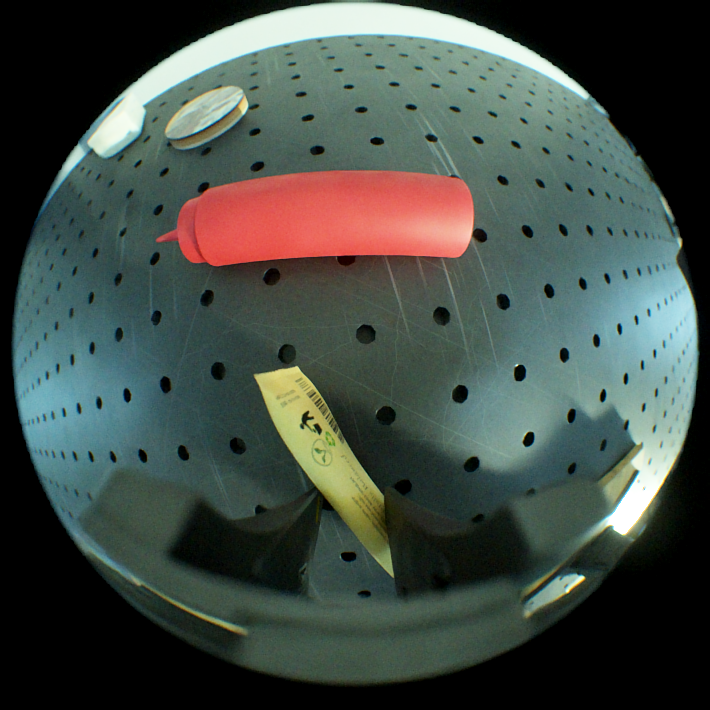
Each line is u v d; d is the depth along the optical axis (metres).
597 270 0.176
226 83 0.190
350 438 0.165
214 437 0.164
